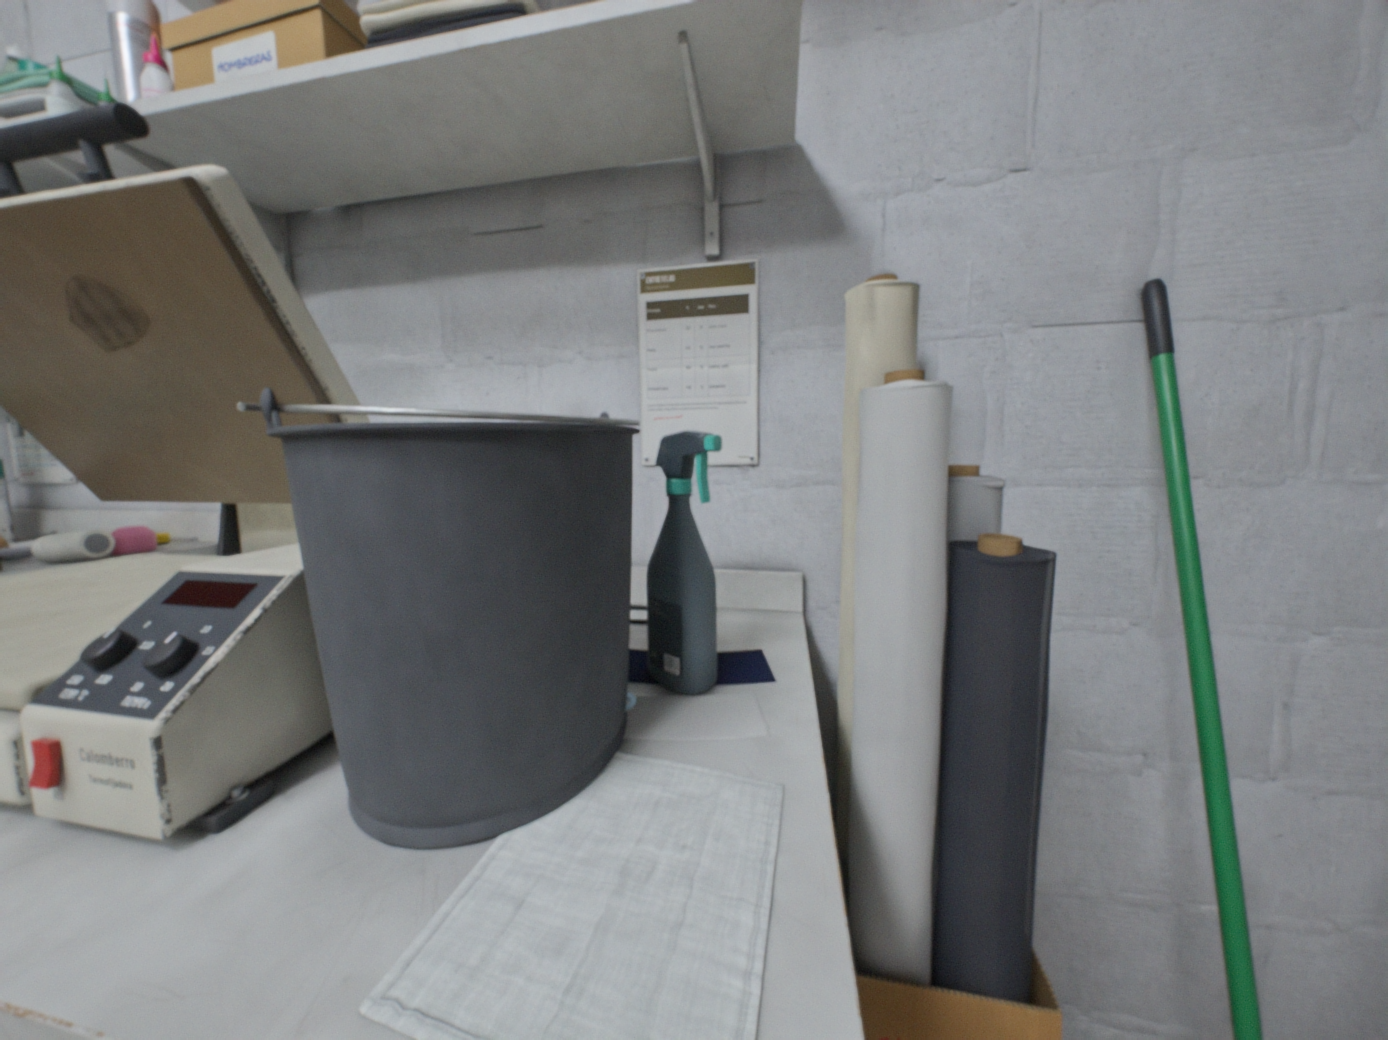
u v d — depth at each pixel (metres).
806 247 0.721
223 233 0.473
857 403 0.601
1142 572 0.674
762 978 0.235
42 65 0.881
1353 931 0.666
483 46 0.524
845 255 0.711
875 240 0.701
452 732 0.301
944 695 0.548
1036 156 0.651
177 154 0.703
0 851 0.318
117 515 1.033
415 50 0.538
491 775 0.314
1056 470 0.683
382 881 0.292
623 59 0.544
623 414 0.804
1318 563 0.633
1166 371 0.602
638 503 0.813
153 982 0.237
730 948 0.248
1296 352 0.616
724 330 0.752
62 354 0.591
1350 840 0.657
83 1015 0.224
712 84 0.583
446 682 0.295
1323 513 0.627
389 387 0.888
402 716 0.296
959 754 0.513
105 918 0.271
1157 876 0.710
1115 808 0.711
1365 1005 0.673
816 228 0.715
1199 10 0.601
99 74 0.948
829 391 0.734
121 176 0.757
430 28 0.563
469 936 0.256
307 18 0.588
